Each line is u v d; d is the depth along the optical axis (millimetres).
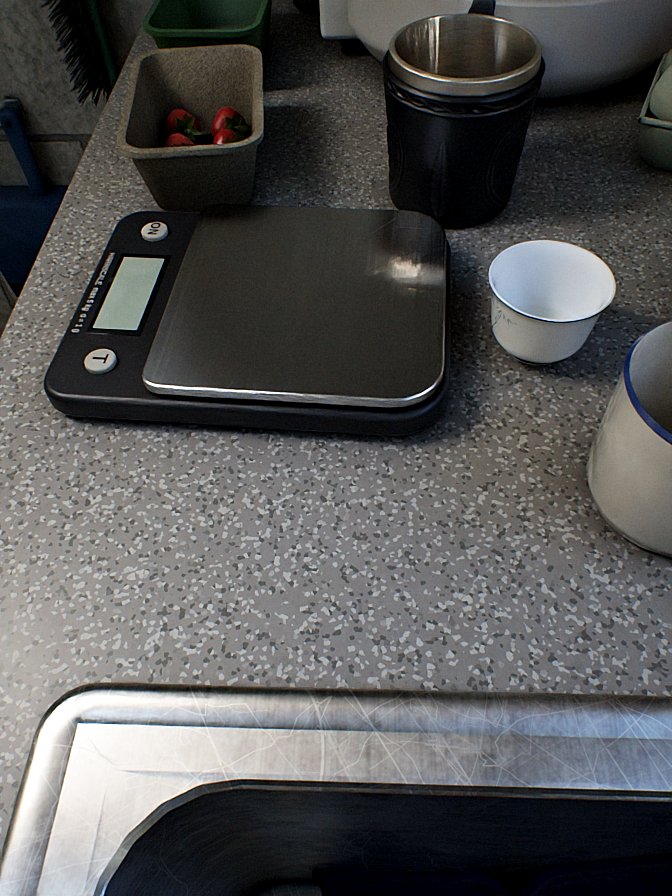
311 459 375
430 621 318
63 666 311
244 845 340
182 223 468
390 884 387
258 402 372
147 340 403
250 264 426
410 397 360
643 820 292
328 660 309
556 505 353
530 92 428
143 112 513
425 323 391
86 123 1010
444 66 482
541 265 408
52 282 469
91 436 389
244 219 454
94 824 271
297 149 557
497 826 307
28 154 1015
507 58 464
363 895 396
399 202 496
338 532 348
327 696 296
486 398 397
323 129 574
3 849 267
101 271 441
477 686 300
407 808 292
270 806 297
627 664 304
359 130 572
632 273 457
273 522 352
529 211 500
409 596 326
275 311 401
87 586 334
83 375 388
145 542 347
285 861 372
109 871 263
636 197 506
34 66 949
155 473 372
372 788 278
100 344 402
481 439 379
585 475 364
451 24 464
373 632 316
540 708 290
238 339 388
